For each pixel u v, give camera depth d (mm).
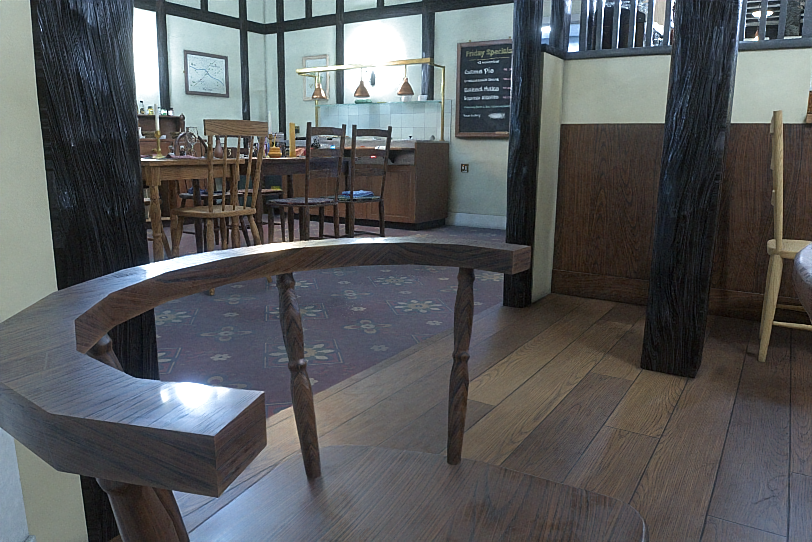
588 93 3205
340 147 4167
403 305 3183
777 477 1507
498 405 1945
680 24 2015
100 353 443
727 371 2256
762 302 2908
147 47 6253
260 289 3506
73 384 270
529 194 3054
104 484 264
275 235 5678
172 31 6478
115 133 1150
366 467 679
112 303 444
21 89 1003
